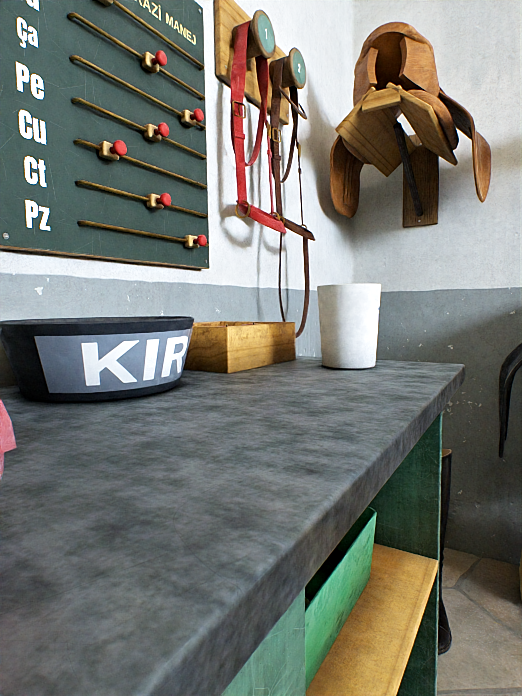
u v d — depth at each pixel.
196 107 0.871
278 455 0.292
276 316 1.225
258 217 0.942
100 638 0.132
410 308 1.629
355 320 0.658
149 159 0.768
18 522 0.206
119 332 0.450
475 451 1.553
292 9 1.251
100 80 0.676
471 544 1.584
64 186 0.629
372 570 0.714
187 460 0.285
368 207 1.679
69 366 0.448
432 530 0.742
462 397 1.562
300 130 1.316
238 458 0.288
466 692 1.019
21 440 0.335
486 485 1.543
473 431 1.551
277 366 0.724
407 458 0.754
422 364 0.722
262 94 1.037
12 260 0.591
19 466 0.279
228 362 0.655
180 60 0.828
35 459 0.292
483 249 1.491
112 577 0.162
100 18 0.673
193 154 0.868
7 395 0.513
